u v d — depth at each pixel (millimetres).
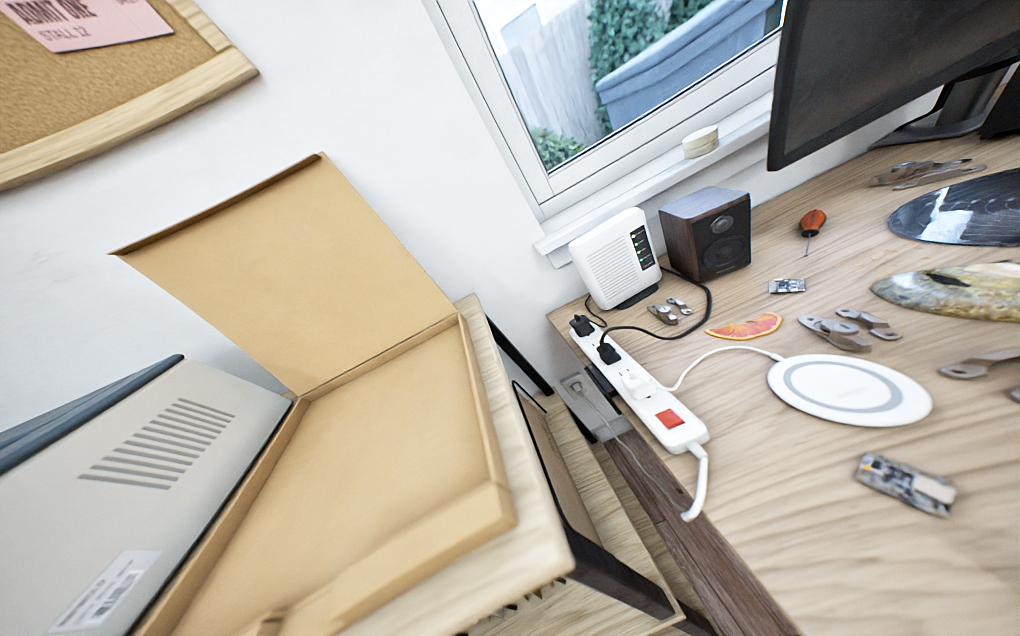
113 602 324
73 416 367
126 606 328
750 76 624
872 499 273
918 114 642
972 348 327
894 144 620
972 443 279
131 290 499
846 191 574
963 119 581
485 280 624
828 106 362
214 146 423
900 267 418
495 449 270
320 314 495
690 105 624
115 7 354
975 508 256
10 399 560
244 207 448
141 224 455
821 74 341
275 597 275
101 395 416
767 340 408
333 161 454
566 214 644
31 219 437
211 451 429
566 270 657
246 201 446
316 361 515
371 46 402
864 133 637
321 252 470
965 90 561
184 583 319
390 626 219
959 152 539
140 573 340
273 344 502
